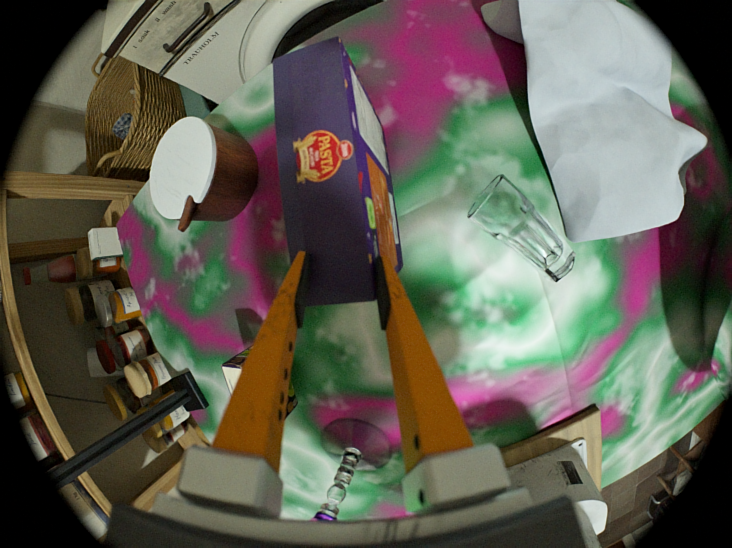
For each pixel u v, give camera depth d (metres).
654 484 0.782
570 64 0.130
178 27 0.247
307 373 0.273
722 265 0.111
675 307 0.171
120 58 0.460
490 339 0.226
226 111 0.253
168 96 0.554
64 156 0.475
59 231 0.442
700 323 0.160
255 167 0.248
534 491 0.179
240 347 0.290
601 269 0.193
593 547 0.099
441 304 0.232
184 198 0.197
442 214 0.221
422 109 0.210
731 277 0.096
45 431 0.174
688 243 0.158
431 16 0.190
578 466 0.186
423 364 0.068
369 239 0.111
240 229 0.267
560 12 0.112
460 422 0.054
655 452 0.186
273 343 0.068
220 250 0.277
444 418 0.055
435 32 0.193
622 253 0.185
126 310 0.422
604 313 0.197
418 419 0.054
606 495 0.883
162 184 0.203
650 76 0.119
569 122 0.162
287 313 0.079
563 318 0.208
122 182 0.451
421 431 0.052
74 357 0.395
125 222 0.321
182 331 0.313
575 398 0.213
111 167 0.457
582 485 0.158
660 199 0.128
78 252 0.386
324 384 0.271
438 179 0.217
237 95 0.247
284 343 0.070
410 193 0.225
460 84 0.198
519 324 0.219
